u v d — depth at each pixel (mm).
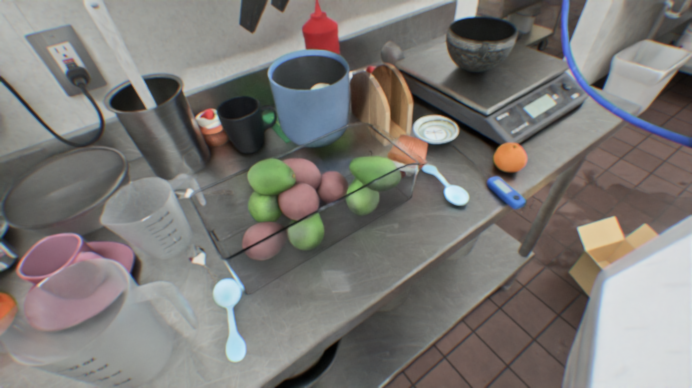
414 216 616
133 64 538
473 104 726
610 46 2085
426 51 900
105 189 709
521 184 655
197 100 776
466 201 615
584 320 131
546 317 1376
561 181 997
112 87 686
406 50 1070
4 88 593
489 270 1244
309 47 762
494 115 730
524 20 2702
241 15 425
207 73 779
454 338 1340
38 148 652
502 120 727
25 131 644
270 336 483
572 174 967
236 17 747
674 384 72
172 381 449
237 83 809
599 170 1920
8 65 580
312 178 569
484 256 1285
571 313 1382
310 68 753
